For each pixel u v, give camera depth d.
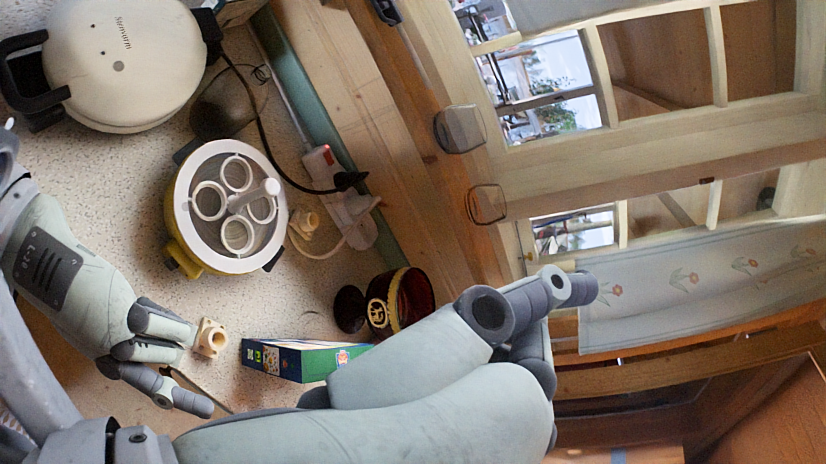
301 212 0.477
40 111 0.131
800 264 0.233
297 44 0.446
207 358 0.297
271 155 0.441
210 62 0.324
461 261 0.623
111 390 0.600
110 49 0.165
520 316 0.095
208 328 0.294
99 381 0.573
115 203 0.229
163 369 0.401
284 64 0.460
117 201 0.232
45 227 0.085
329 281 0.518
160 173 0.284
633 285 0.409
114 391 0.608
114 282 0.112
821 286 0.211
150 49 0.204
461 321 0.082
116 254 0.224
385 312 0.432
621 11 0.228
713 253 0.346
